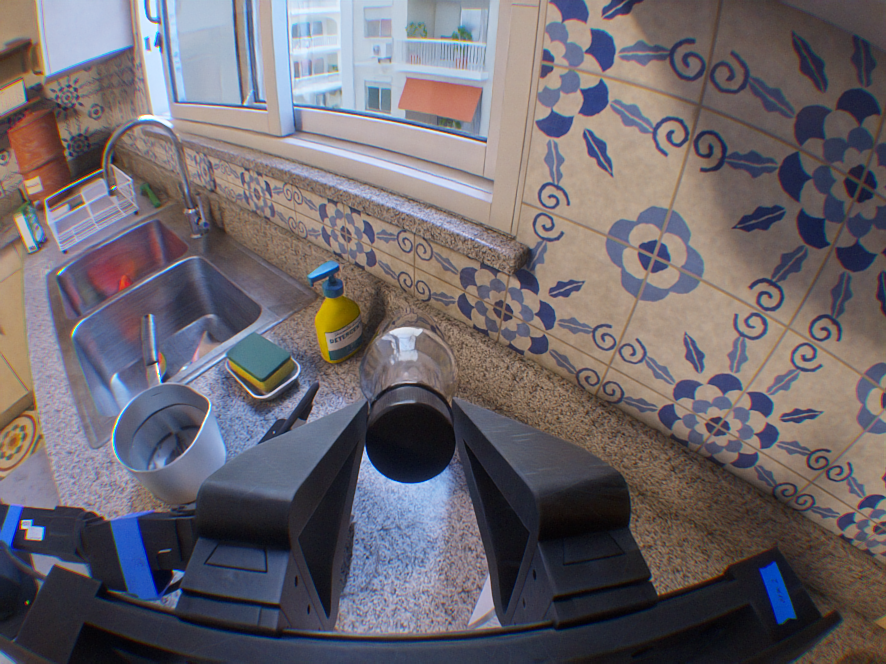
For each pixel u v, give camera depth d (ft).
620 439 1.547
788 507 1.164
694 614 0.168
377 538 1.453
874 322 0.726
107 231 3.289
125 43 2.751
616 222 1.188
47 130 3.491
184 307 2.996
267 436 1.109
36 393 1.748
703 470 1.332
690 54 0.762
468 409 0.415
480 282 1.709
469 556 1.416
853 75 0.487
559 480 0.241
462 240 1.494
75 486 1.392
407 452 0.375
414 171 1.696
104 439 1.604
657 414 1.450
